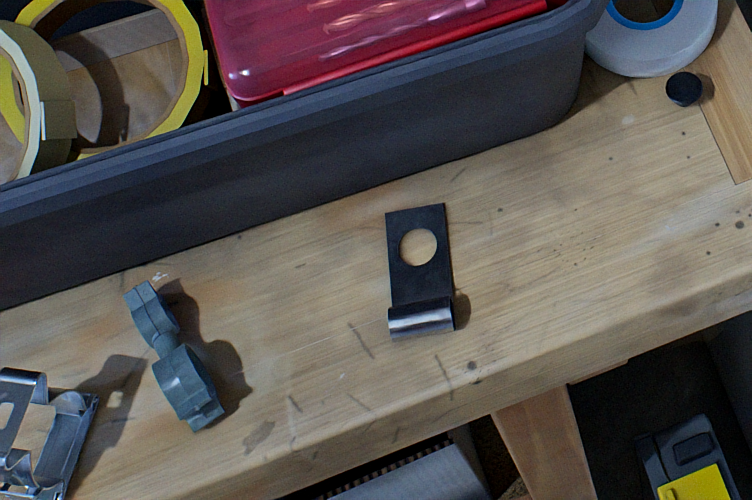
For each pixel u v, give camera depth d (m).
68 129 0.533
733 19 0.694
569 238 0.627
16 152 0.561
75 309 0.612
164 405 0.586
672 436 1.042
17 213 0.505
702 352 1.428
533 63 0.578
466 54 0.532
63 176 0.505
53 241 0.562
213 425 0.581
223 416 0.583
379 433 0.602
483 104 0.598
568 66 0.603
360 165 0.609
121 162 0.508
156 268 0.623
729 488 1.015
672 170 0.646
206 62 0.560
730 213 0.632
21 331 0.607
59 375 0.595
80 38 0.577
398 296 0.610
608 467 1.362
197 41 0.562
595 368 0.649
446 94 0.574
